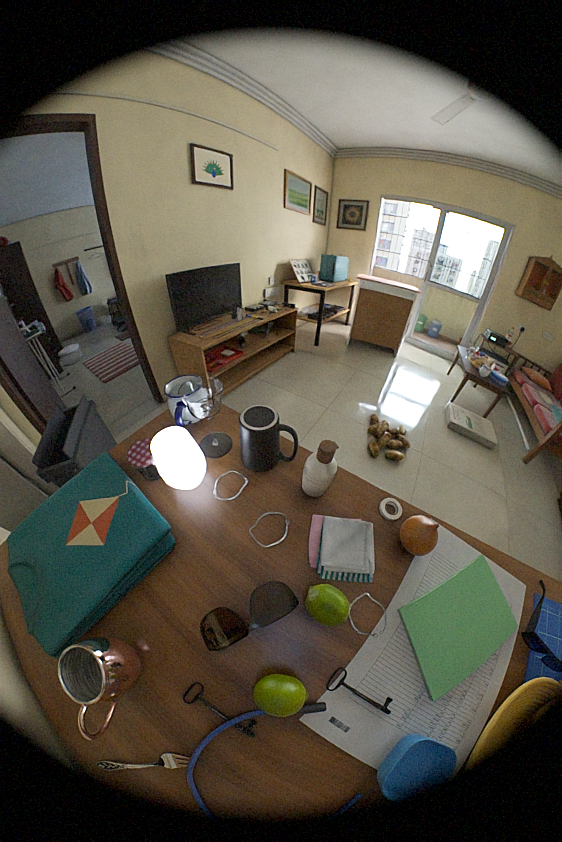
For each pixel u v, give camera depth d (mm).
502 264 1421
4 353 731
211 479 423
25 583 196
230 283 1586
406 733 96
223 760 87
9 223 1373
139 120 430
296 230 2022
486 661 139
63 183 1239
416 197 1552
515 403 1927
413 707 124
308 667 193
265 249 1843
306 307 2847
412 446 1434
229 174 1066
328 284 2195
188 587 274
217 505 382
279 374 2089
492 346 2053
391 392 1922
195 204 1070
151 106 395
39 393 1129
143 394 1868
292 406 1739
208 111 597
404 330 2216
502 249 1336
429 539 267
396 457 1306
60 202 1703
